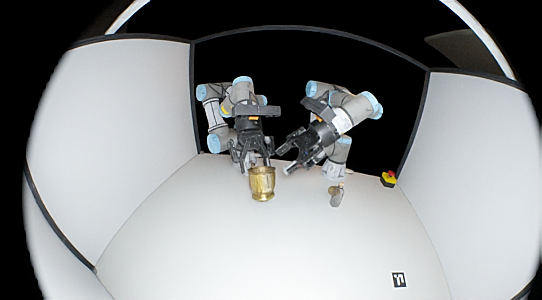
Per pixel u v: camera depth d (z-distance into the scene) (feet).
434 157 1.451
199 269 1.041
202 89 1.491
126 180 1.202
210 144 1.866
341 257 1.259
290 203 1.797
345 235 1.465
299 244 1.357
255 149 1.340
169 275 0.925
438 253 1.168
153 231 1.227
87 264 0.483
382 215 1.733
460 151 0.941
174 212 1.490
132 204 1.337
